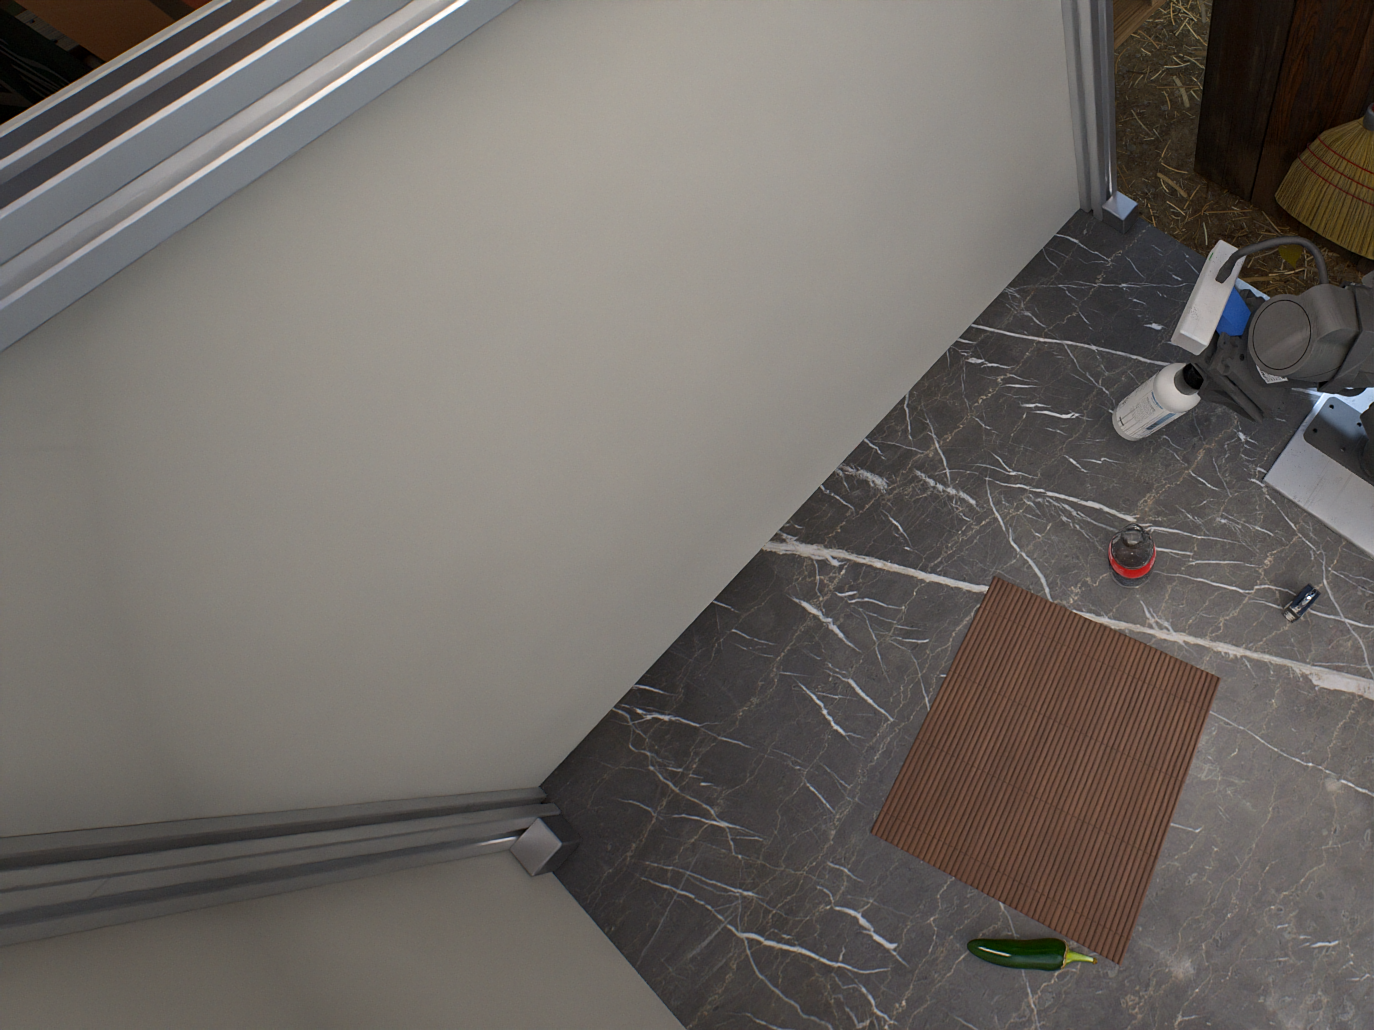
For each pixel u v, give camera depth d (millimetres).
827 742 862
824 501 975
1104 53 886
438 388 506
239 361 410
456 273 475
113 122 307
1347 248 1827
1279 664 889
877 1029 757
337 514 498
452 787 734
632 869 815
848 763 853
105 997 453
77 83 315
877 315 875
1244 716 867
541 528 645
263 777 562
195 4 514
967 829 822
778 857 818
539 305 532
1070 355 1054
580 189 510
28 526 378
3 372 342
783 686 887
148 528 418
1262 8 1592
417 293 463
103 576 414
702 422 735
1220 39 1729
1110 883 801
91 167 301
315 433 460
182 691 481
